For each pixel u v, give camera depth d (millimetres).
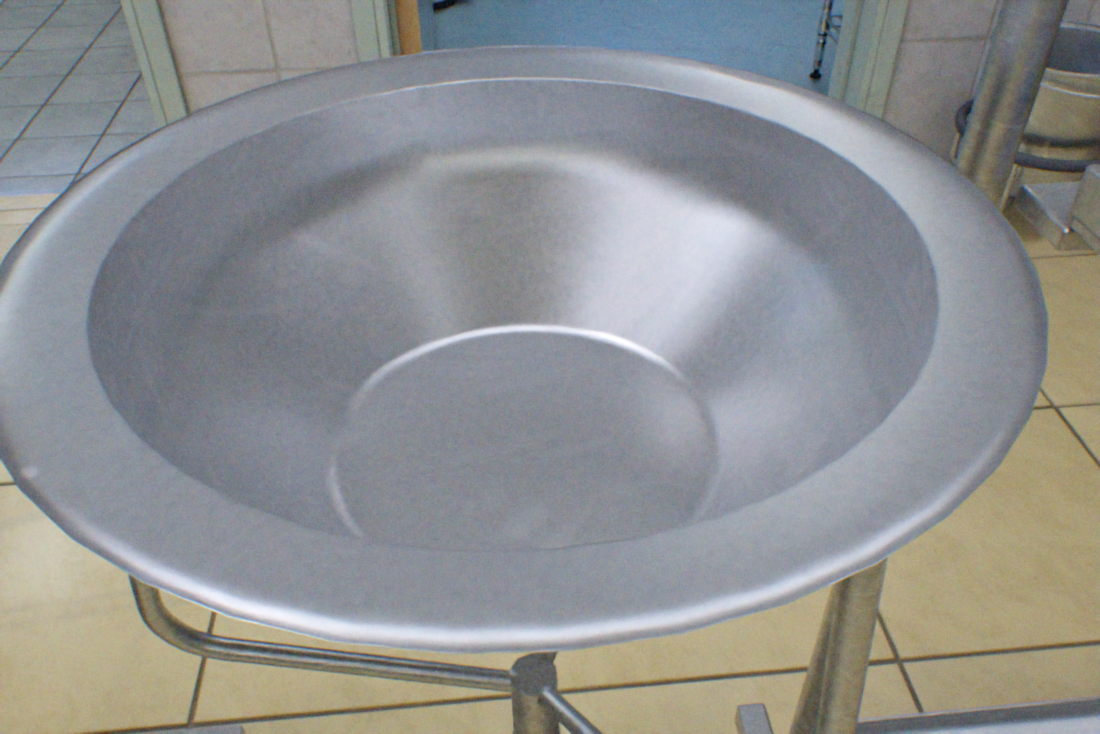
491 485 390
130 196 365
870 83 1912
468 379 444
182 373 363
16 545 1273
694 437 411
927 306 320
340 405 424
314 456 395
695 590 215
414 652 1136
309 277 435
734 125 430
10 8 3002
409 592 216
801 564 220
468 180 474
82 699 1092
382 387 440
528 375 446
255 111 424
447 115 460
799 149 408
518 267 475
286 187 432
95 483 244
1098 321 1642
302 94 438
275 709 1079
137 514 235
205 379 371
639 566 222
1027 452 1392
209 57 1762
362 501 384
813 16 2867
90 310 310
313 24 1741
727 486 378
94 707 1083
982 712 898
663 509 379
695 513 376
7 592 1212
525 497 385
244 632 1161
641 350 457
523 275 475
